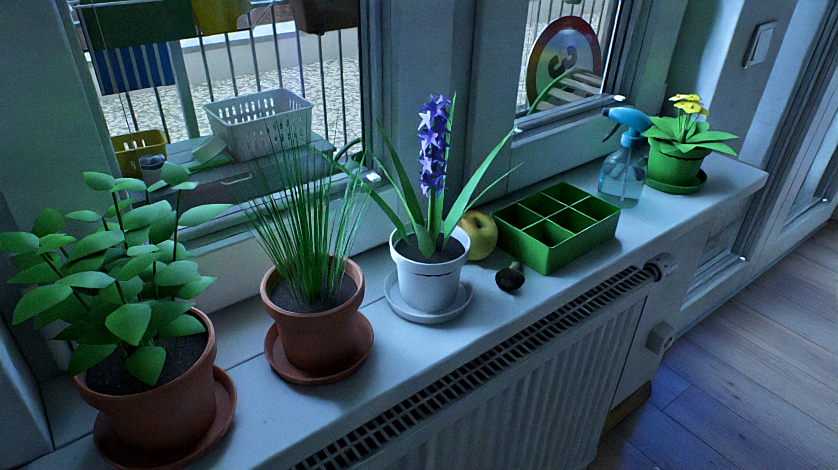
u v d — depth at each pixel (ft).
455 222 2.248
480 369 2.727
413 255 2.195
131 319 1.236
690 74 3.533
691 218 2.993
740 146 4.146
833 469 4.960
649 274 3.408
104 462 1.692
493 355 2.912
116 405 1.481
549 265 2.484
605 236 2.731
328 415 1.857
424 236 2.006
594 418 3.937
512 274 2.377
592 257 2.656
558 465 3.976
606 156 3.600
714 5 3.285
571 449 3.988
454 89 2.526
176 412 1.607
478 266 2.572
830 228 8.371
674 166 3.154
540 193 2.855
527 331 2.960
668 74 3.649
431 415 2.491
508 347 2.857
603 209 2.808
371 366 2.043
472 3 2.361
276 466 1.747
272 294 1.942
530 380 2.985
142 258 1.237
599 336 3.268
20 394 1.587
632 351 4.794
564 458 3.934
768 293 7.028
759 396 5.634
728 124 3.818
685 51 3.510
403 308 2.291
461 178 2.842
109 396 1.471
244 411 1.862
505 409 2.917
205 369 1.613
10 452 1.645
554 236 2.632
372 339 2.078
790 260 7.646
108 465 1.684
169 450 1.687
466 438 2.824
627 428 5.269
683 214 3.013
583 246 2.621
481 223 2.529
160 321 1.390
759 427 5.317
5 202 1.625
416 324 2.236
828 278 7.325
